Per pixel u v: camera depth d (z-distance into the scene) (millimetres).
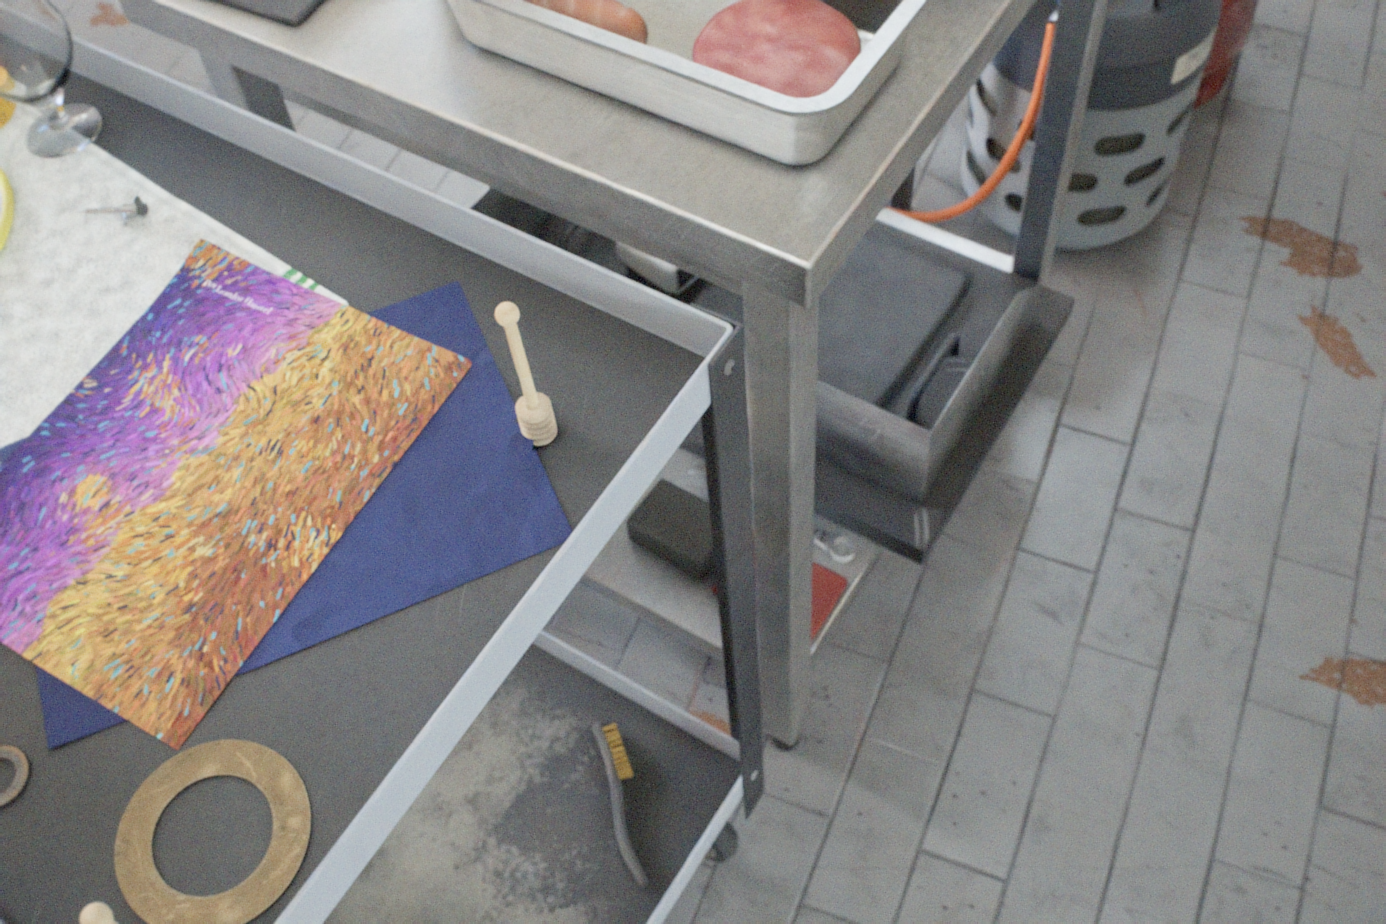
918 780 1503
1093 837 1453
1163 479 1703
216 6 987
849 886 1442
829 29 881
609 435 780
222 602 732
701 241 843
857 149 856
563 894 1255
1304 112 2059
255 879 643
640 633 1629
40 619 731
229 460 784
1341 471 1692
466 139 905
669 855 1270
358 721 689
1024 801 1481
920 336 1565
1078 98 1394
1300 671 1544
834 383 1520
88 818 668
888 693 1564
